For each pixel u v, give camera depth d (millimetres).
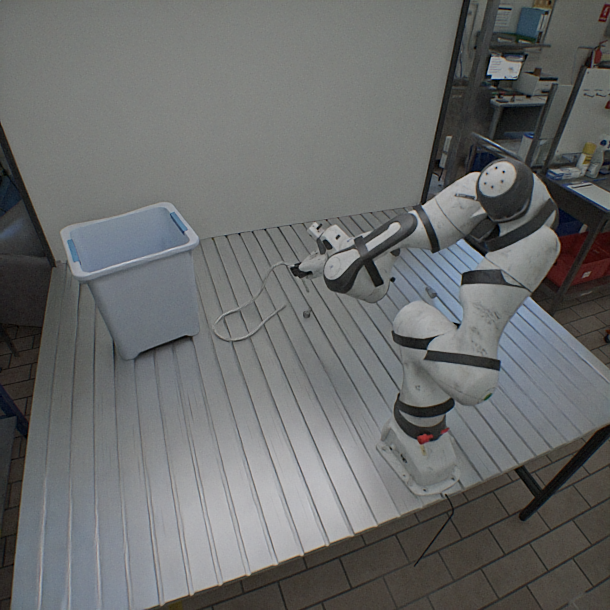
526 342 1320
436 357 773
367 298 1014
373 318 1385
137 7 1144
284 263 1264
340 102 1553
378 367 1223
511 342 1318
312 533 860
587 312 2796
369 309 1419
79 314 1367
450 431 1063
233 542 840
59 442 994
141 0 1137
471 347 737
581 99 2091
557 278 2489
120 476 950
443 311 1424
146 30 1190
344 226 1860
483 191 735
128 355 1196
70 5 1083
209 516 879
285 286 1499
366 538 1653
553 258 708
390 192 1910
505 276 717
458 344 749
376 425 1079
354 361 1238
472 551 1617
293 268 1249
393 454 997
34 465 944
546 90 4550
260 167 1610
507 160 714
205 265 1600
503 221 725
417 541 1647
